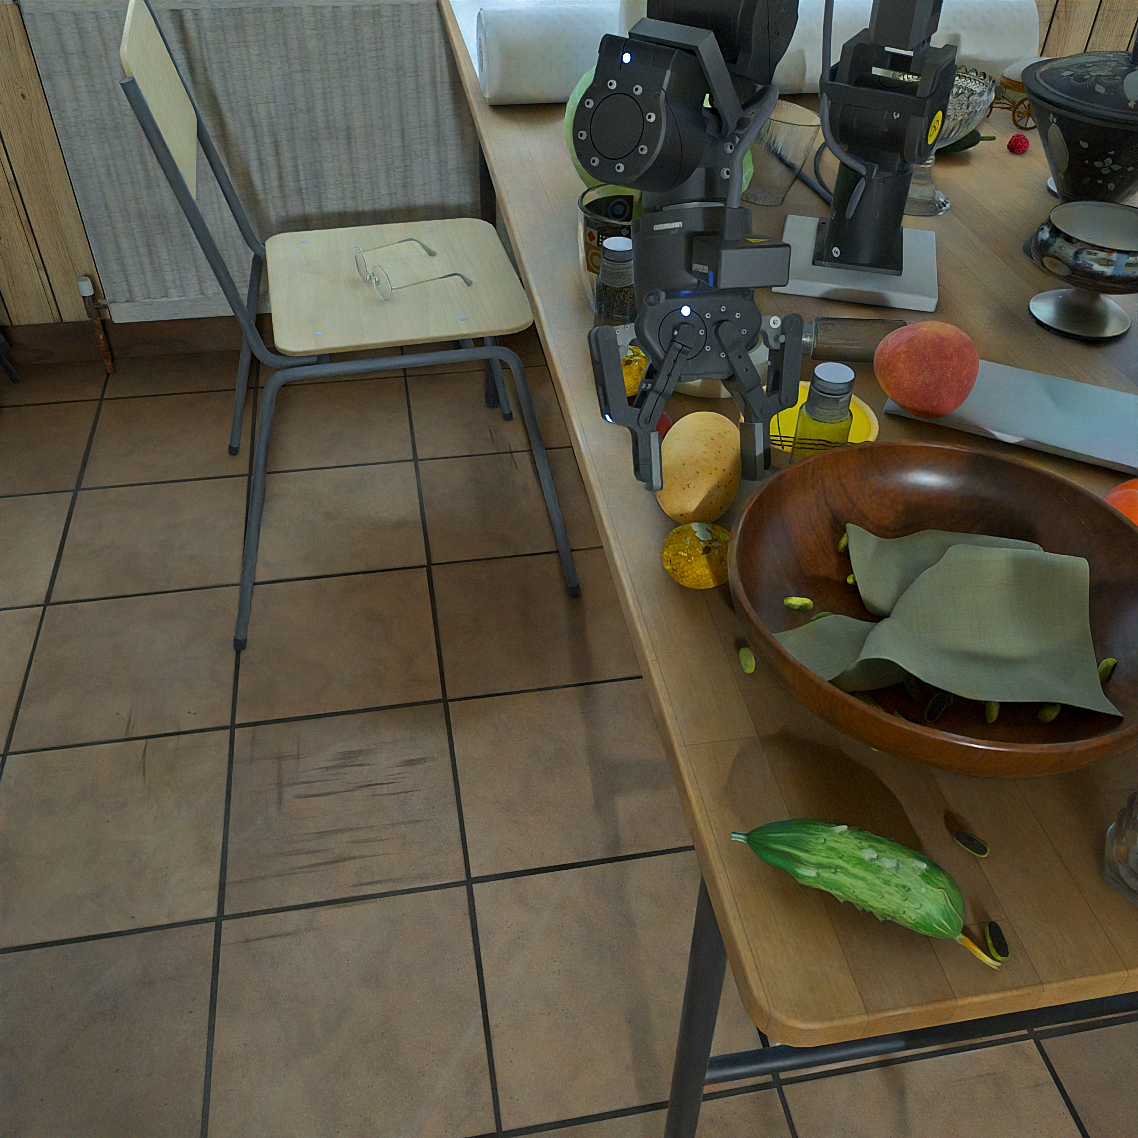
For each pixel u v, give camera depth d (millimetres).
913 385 751
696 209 616
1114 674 578
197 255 2042
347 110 1922
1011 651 573
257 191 1983
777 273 575
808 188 1131
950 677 555
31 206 2022
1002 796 540
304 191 2003
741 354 658
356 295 1528
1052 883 502
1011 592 593
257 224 2029
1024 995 464
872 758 556
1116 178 920
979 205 1107
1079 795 541
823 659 575
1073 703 542
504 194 1101
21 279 2110
